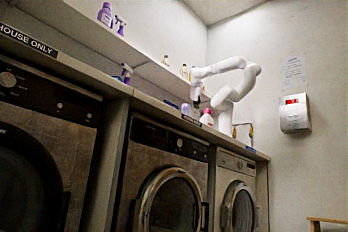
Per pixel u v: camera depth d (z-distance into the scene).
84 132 0.815
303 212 1.720
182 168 1.156
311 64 1.985
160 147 1.113
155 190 0.991
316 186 1.714
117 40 1.487
